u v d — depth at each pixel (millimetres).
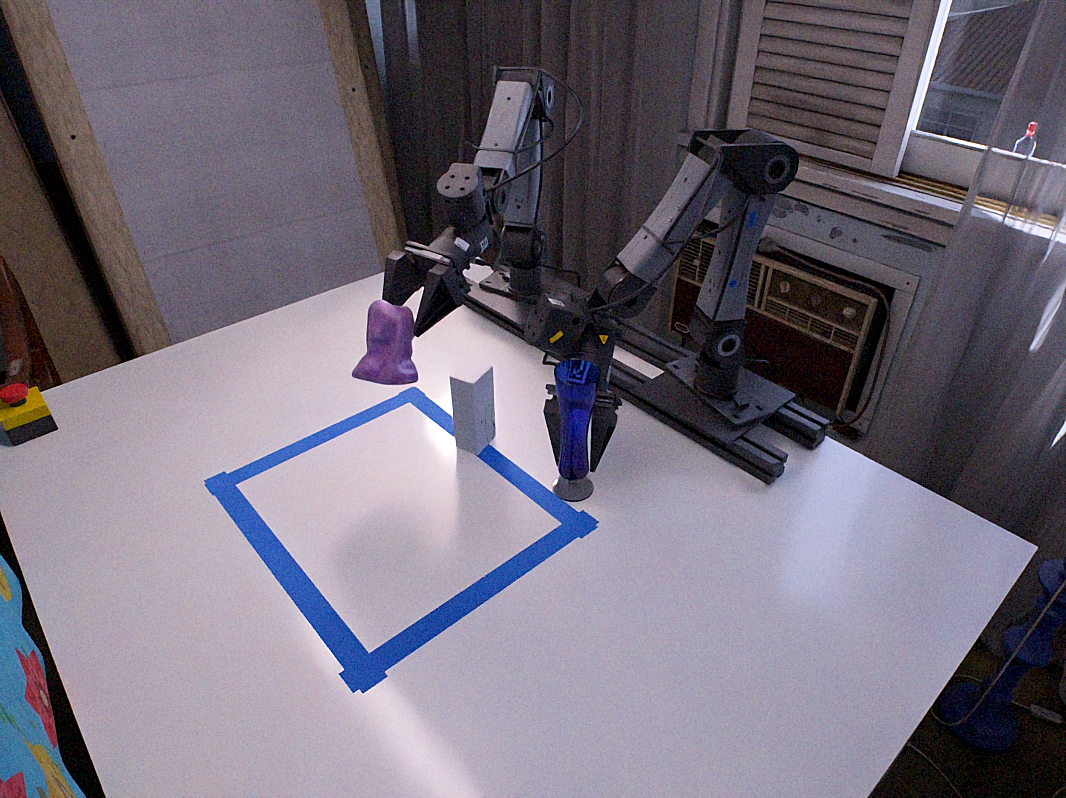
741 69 1840
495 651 808
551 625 837
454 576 897
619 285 947
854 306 1770
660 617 847
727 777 690
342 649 809
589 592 877
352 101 2137
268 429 1141
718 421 1085
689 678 780
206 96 1896
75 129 1734
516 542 945
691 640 820
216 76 1901
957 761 1406
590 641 819
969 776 1381
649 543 943
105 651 802
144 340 1962
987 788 1361
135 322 1936
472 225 1025
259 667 789
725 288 982
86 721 732
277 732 727
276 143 2045
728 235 971
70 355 2087
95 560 914
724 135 927
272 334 1386
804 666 791
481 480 1044
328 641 817
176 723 733
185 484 1034
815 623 838
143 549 930
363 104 2160
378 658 799
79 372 2108
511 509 995
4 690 622
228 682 773
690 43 1907
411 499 1011
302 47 2013
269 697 759
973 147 1568
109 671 781
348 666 791
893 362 1826
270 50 1964
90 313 2114
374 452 1095
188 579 890
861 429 1964
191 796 672
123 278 1889
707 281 1036
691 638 822
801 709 749
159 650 805
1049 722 1467
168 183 1896
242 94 1948
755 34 1772
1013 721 1437
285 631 828
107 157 1793
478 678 780
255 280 2110
